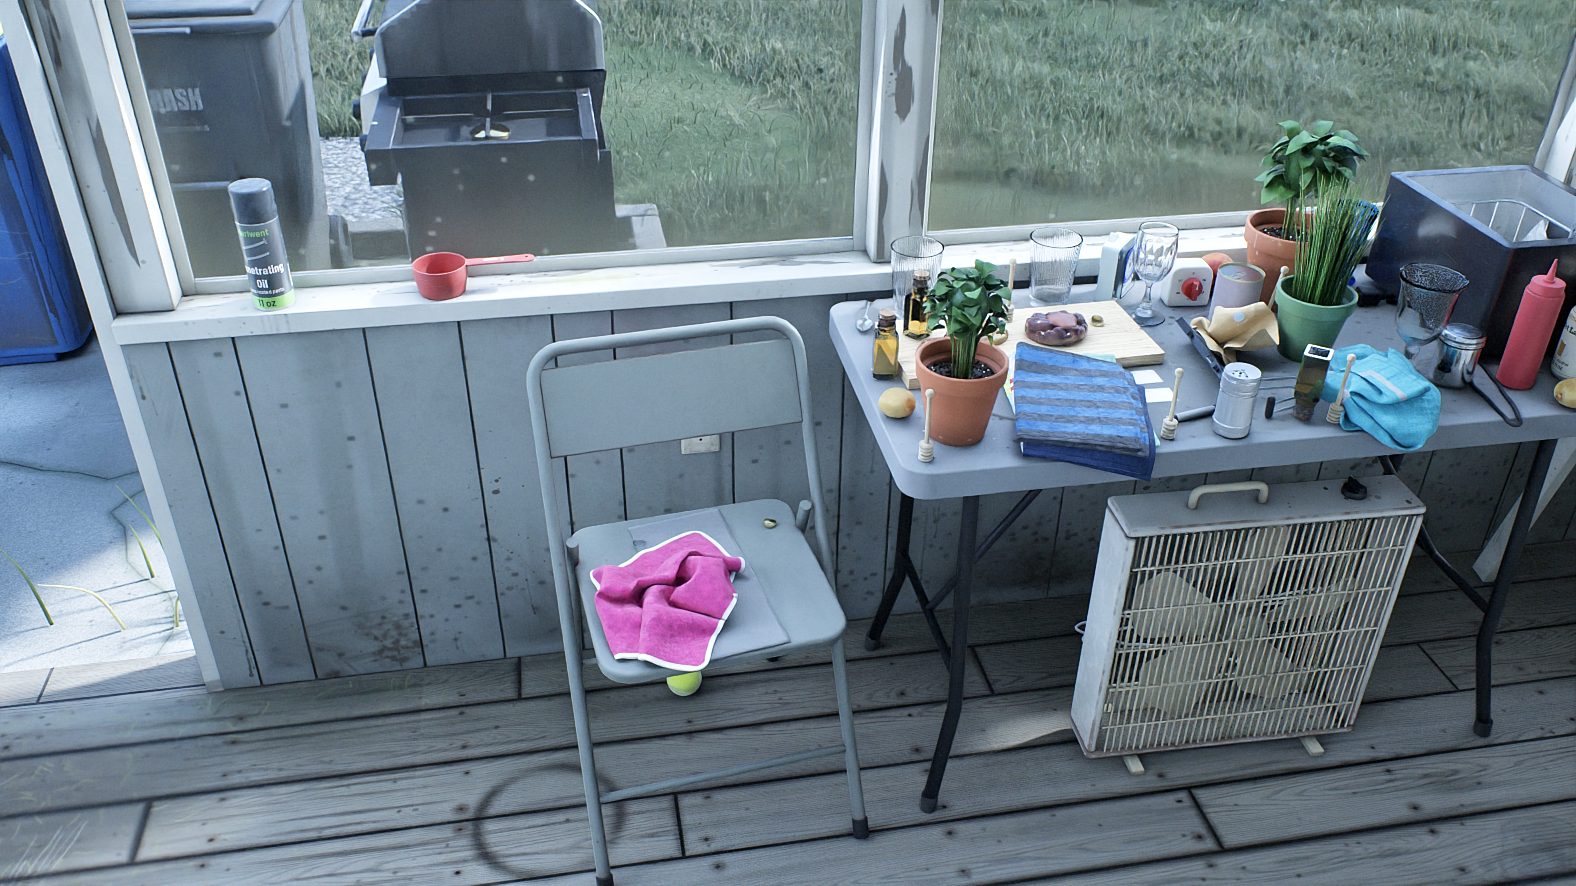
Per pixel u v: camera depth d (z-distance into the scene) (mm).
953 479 1777
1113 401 1880
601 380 2023
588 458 2315
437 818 2189
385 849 2132
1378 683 2493
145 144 1966
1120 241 2177
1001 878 2096
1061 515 2586
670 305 2166
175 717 2381
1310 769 2302
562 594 2012
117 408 3309
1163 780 2278
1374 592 2179
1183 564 2082
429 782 2256
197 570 2292
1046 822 2195
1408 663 2543
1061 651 2562
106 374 3457
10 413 3283
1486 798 2250
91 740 2330
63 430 3217
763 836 2163
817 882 2085
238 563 2299
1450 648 2581
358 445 2218
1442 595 2721
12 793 2224
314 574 2341
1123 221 2348
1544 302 1898
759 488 2417
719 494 2408
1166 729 2285
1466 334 1938
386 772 2273
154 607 2647
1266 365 2035
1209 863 2124
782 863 2117
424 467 2264
